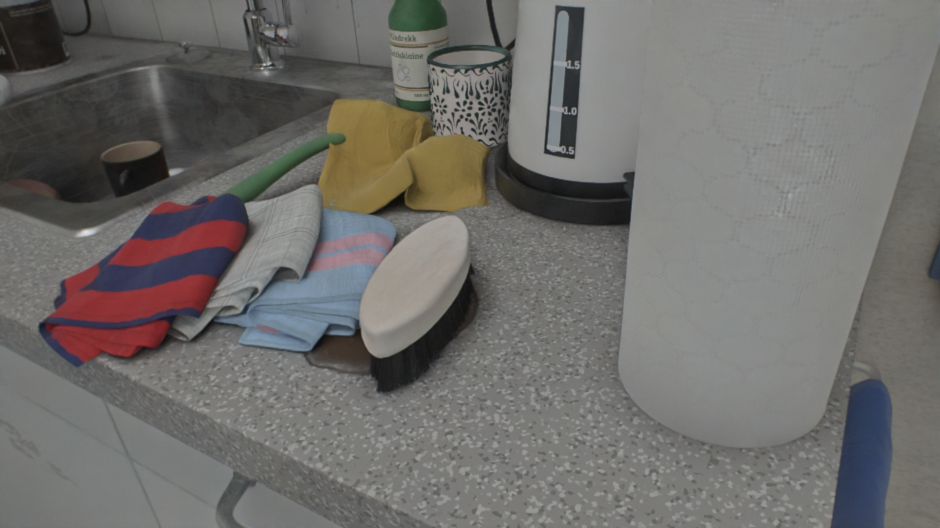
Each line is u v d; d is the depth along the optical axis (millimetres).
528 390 367
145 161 905
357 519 329
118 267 449
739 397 308
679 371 317
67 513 798
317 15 981
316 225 467
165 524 621
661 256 301
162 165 932
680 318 304
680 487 307
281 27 922
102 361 406
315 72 948
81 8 1263
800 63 230
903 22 223
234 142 1019
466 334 413
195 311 410
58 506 805
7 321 457
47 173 941
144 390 390
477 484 313
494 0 827
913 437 821
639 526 290
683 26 251
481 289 455
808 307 282
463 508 302
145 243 464
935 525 863
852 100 234
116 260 453
